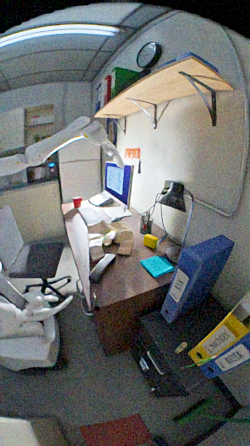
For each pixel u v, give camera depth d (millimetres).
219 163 516
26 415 377
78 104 1726
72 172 1823
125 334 777
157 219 1086
